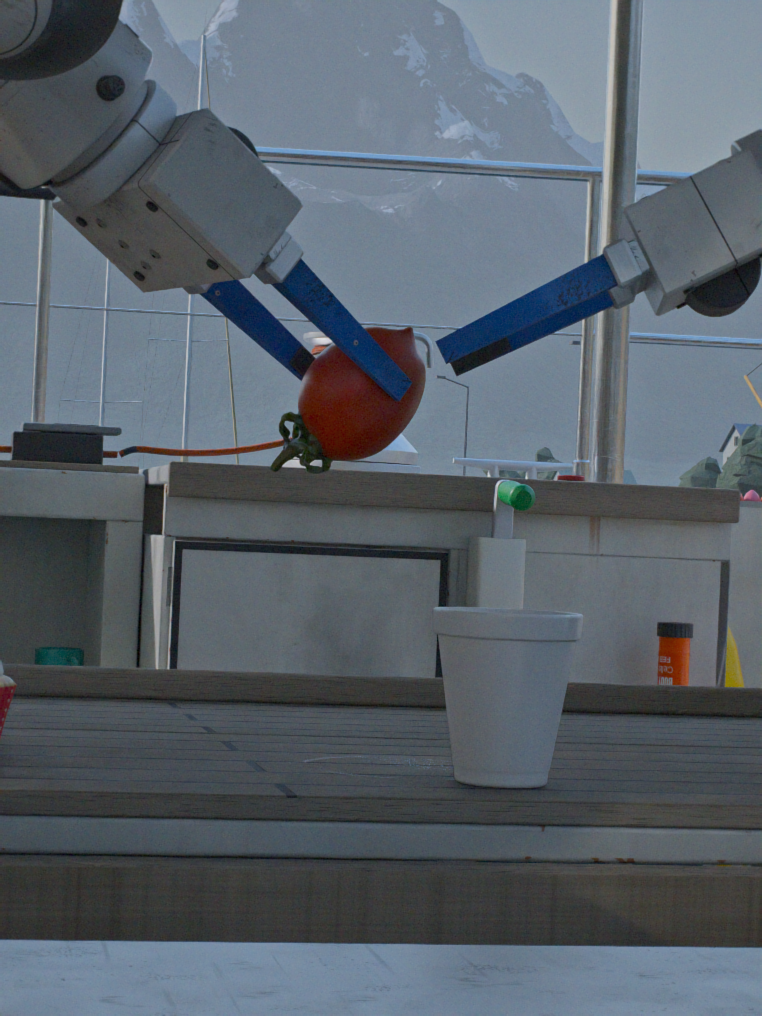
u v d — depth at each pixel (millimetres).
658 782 1212
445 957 909
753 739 1514
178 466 3410
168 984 833
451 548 3528
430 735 1431
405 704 1686
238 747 1297
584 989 858
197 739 1333
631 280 1060
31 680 1632
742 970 911
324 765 1221
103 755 1221
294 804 1080
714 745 1448
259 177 1034
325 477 3454
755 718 1730
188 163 1015
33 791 1057
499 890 1070
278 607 3455
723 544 3614
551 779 1203
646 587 3589
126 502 3708
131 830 1065
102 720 1438
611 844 1111
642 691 1722
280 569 3456
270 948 912
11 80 991
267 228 1037
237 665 3443
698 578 3606
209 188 1021
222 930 1044
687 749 1411
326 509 3488
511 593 3465
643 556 3589
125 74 1012
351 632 3477
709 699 1732
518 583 3467
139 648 3731
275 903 1049
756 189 1061
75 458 3766
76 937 1031
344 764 1231
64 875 1030
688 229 1064
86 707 1545
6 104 997
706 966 916
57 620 4082
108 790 1068
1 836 1053
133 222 1055
